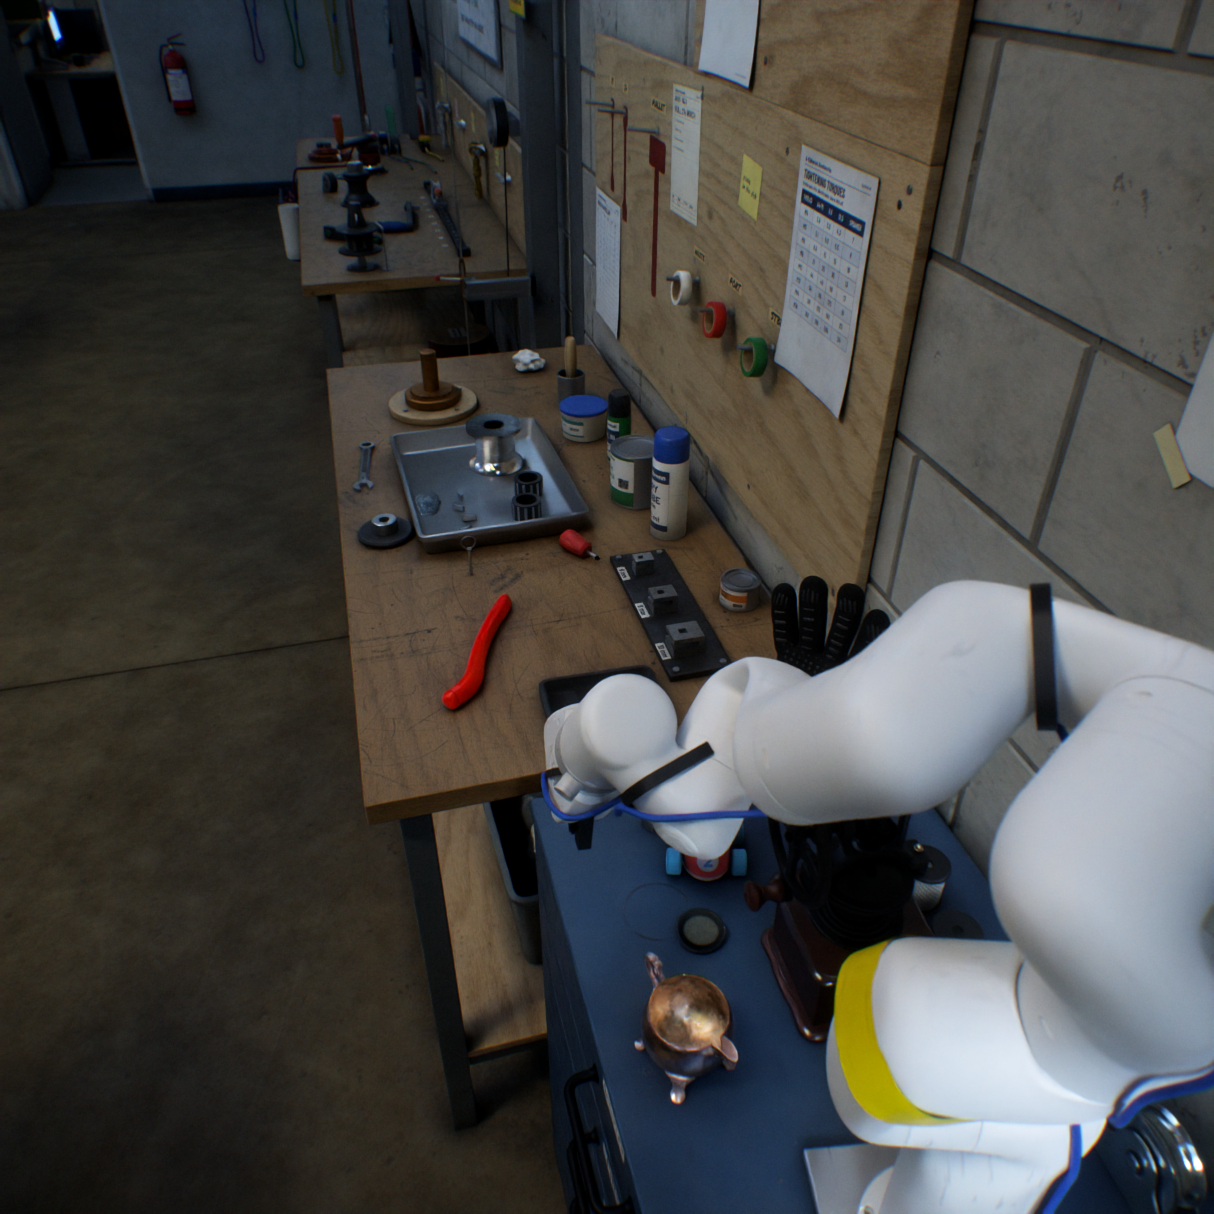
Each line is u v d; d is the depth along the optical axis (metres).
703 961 1.025
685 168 1.708
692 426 1.882
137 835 2.352
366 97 7.434
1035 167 0.895
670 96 1.728
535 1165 1.737
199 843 2.333
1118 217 0.810
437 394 2.186
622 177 2.083
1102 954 0.375
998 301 0.975
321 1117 1.804
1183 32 0.728
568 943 1.044
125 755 2.574
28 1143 1.763
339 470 1.984
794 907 0.959
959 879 1.114
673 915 1.072
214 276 5.946
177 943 2.106
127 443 4.079
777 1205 0.832
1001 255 0.960
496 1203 1.686
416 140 4.850
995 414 1.006
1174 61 0.739
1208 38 0.704
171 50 6.853
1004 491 1.011
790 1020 0.971
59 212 7.181
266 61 7.135
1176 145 0.744
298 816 2.404
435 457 2.027
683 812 0.702
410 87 4.737
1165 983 0.373
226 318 5.335
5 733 2.640
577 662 1.480
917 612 0.520
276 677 2.839
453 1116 1.756
